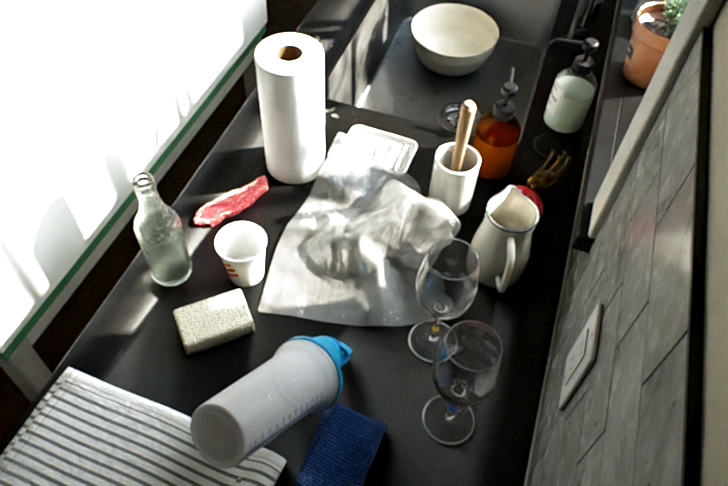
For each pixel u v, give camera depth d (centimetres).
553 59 134.3
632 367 50.0
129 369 88.6
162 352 90.3
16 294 111.5
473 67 163.9
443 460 82.5
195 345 88.6
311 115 100.0
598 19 143.7
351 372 89.5
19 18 94.8
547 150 117.7
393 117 121.7
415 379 89.2
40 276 116.2
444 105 164.1
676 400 38.8
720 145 47.3
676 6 98.3
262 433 68.8
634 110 100.7
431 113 162.0
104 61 115.6
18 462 79.7
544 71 131.8
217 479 79.4
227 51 158.4
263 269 97.9
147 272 98.4
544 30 175.1
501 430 85.2
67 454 80.7
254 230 95.5
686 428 36.0
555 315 96.3
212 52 151.5
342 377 89.0
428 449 83.3
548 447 74.2
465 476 81.4
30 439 81.5
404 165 113.2
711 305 39.9
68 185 116.1
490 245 93.0
